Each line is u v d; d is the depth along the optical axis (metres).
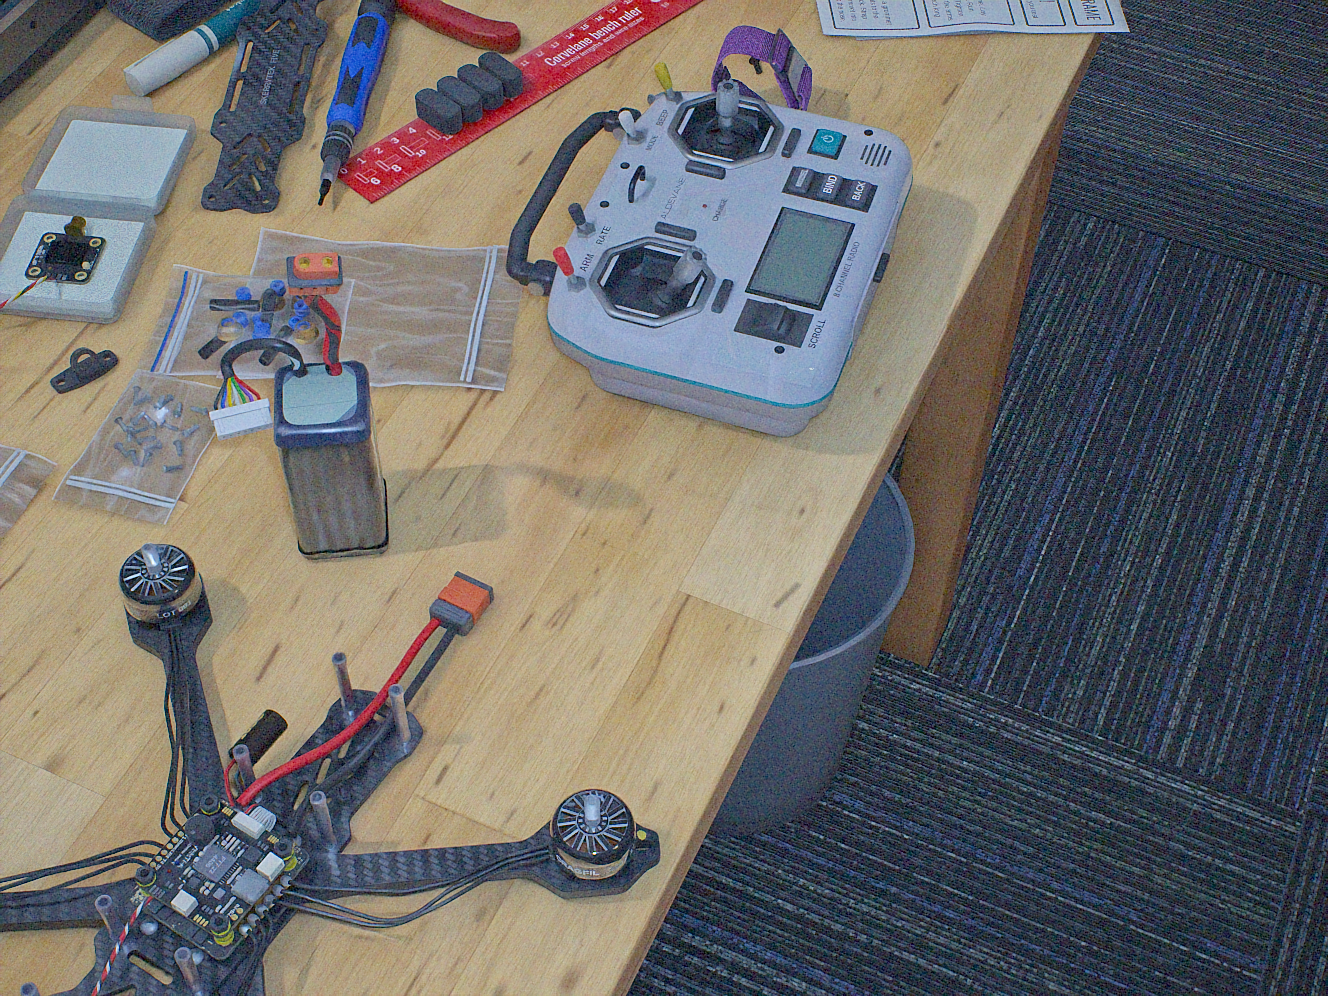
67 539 0.693
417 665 0.659
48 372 0.746
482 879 0.592
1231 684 1.535
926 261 0.797
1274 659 1.552
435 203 0.815
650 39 0.892
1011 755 1.488
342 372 0.648
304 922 0.596
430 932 0.594
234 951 0.576
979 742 1.495
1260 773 1.481
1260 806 1.462
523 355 0.757
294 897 0.589
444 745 0.639
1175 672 1.542
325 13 0.901
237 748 0.597
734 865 1.421
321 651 0.663
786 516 0.706
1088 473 1.679
